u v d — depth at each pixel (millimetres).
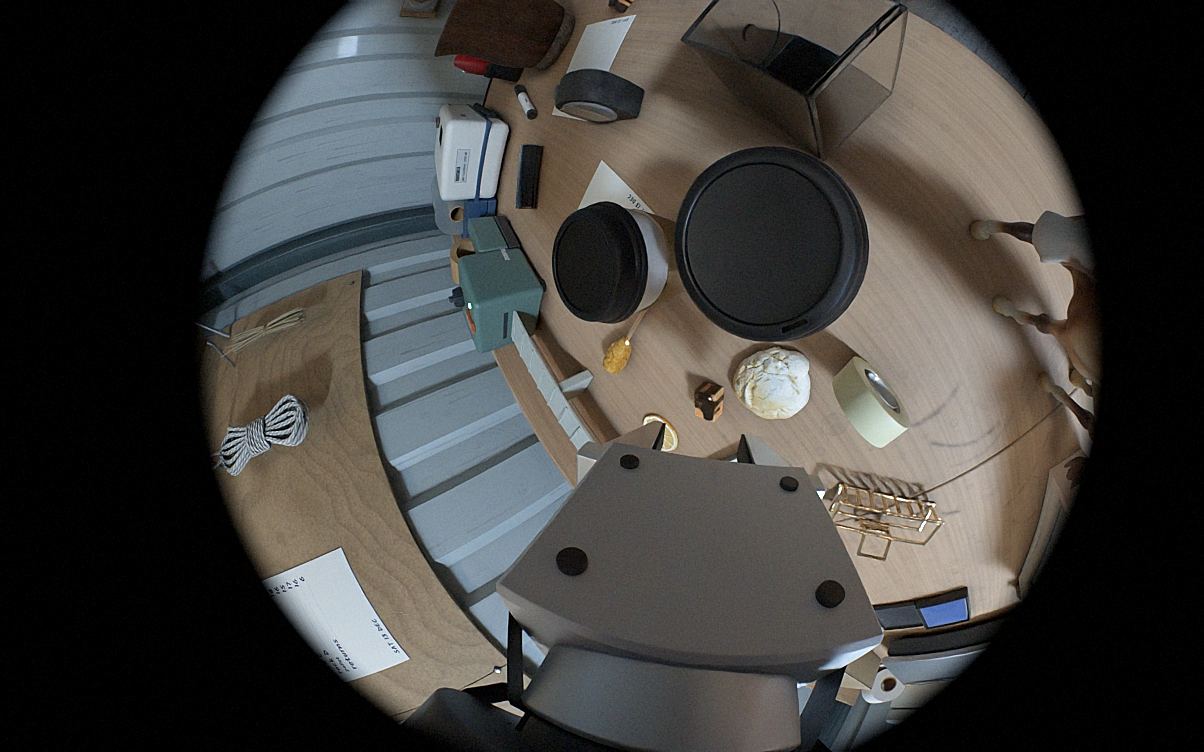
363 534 141
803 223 51
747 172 56
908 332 99
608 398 342
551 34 148
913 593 83
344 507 141
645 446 112
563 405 306
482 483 326
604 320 123
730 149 137
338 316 279
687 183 169
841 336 132
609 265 105
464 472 330
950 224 62
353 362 272
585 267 116
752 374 171
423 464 293
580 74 121
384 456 245
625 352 255
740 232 64
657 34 117
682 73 128
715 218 68
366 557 121
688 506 53
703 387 212
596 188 232
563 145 245
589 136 214
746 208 60
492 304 295
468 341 469
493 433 403
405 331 388
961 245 60
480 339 330
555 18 128
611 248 98
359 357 285
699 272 77
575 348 360
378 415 273
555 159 263
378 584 106
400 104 245
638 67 145
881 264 102
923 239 78
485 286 297
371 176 329
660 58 130
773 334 64
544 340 434
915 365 99
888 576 112
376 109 199
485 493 318
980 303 58
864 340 121
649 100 156
